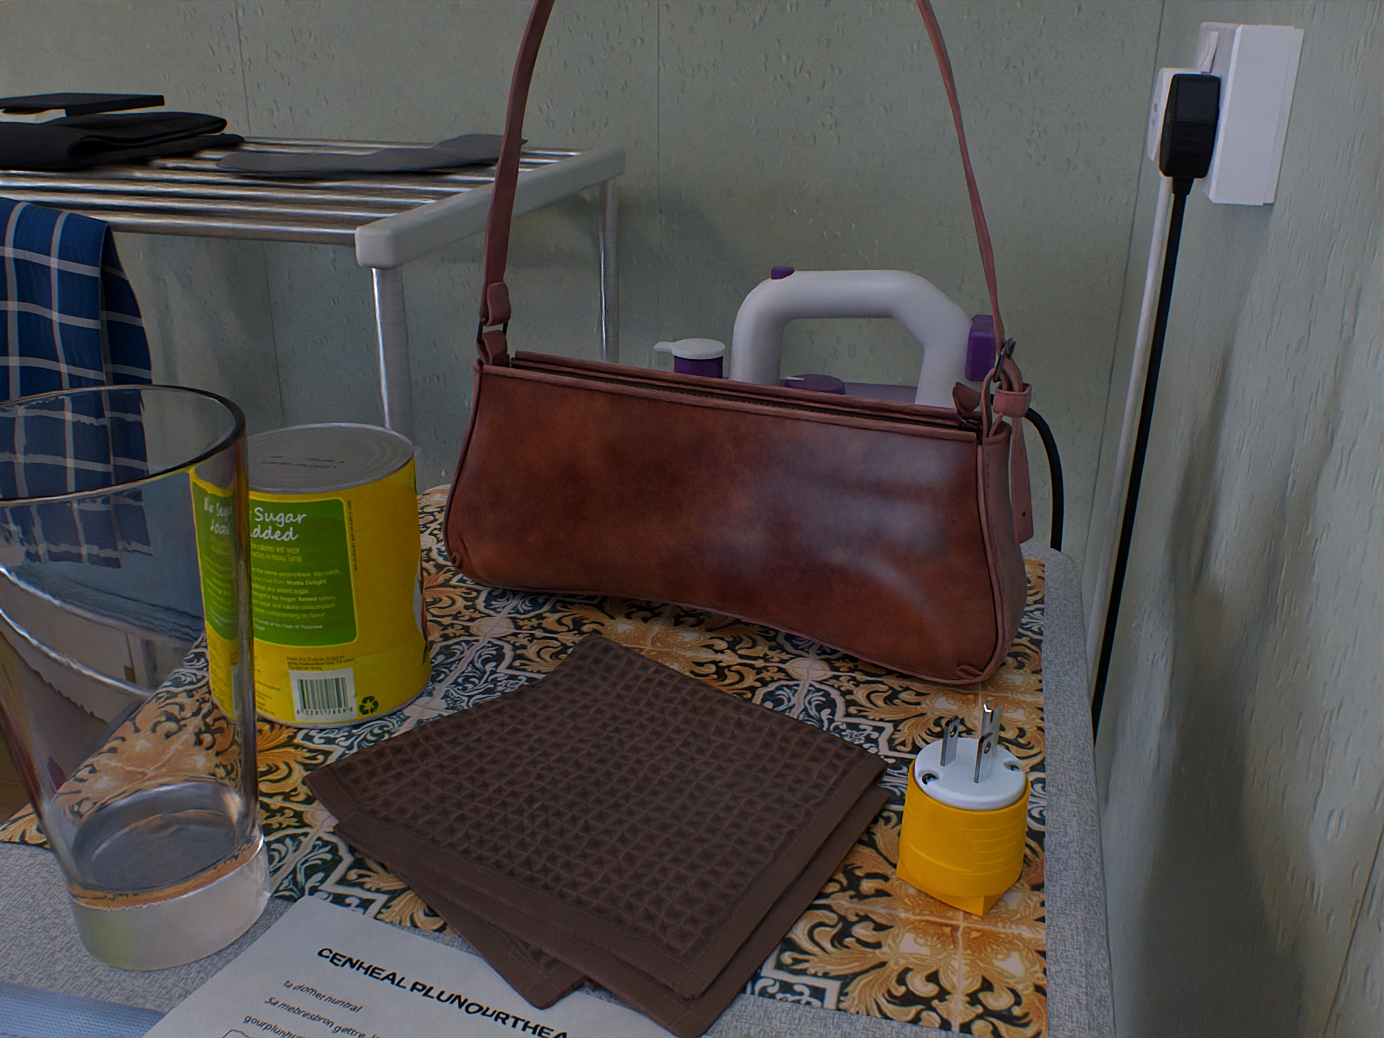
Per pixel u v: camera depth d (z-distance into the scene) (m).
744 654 0.545
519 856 0.398
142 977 0.361
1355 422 0.446
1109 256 1.336
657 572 0.544
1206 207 0.838
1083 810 0.446
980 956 0.373
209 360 1.665
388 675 0.488
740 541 0.528
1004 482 0.498
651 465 0.539
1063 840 0.428
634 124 1.408
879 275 0.699
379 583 0.473
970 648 0.498
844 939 0.380
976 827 0.378
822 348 1.452
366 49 1.451
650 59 1.376
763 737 0.461
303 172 1.193
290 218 0.969
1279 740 0.504
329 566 0.459
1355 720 0.410
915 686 0.522
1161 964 0.702
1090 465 1.427
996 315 0.474
